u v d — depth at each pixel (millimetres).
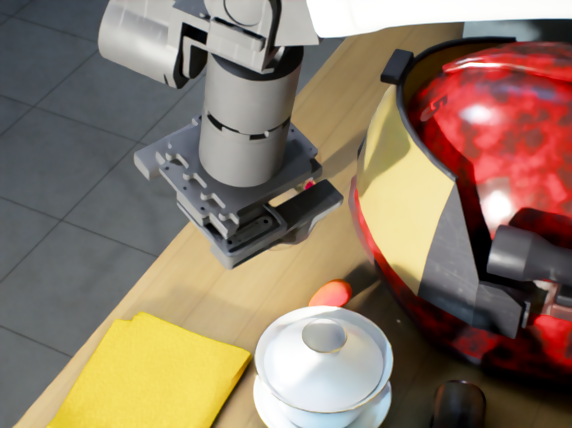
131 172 2421
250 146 678
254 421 819
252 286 923
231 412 826
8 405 1944
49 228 2287
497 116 772
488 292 771
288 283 926
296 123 1091
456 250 778
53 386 845
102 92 2645
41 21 2884
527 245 732
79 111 2589
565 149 750
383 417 789
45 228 2287
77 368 859
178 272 936
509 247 734
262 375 771
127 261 2212
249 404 831
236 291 919
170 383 836
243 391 840
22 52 2776
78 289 2155
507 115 770
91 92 2646
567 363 820
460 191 786
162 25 645
